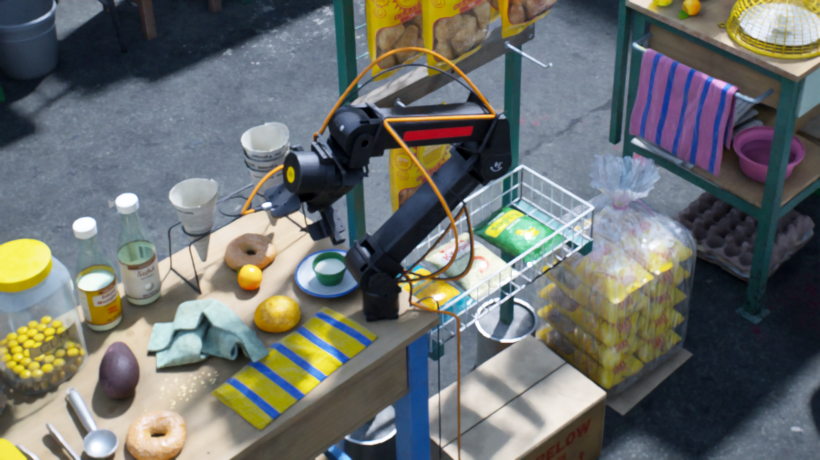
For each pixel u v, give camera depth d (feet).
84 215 11.225
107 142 12.185
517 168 8.496
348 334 6.552
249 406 6.134
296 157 5.916
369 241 6.481
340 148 6.047
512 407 8.428
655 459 8.848
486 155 6.344
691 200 11.350
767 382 9.461
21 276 5.933
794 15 9.342
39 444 5.957
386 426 8.487
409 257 10.709
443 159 7.193
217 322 6.408
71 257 10.739
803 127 10.339
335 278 6.820
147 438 5.877
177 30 14.018
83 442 5.887
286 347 6.475
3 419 6.091
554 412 8.388
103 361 6.182
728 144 9.257
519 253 8.025
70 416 6.104
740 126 10.287
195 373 6.341
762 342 9.819
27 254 6.068
